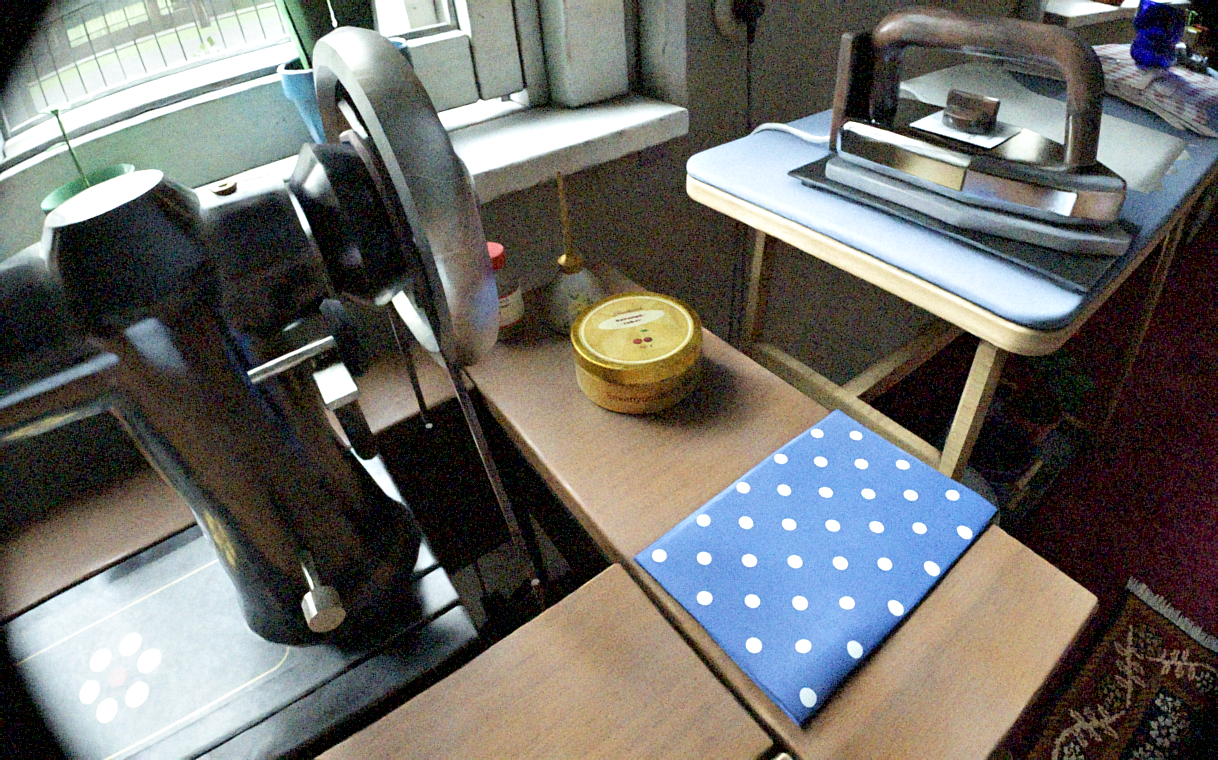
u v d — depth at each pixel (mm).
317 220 217
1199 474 1227
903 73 954
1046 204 363
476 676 285
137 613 306
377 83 190
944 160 390
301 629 289
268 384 231
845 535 331
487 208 627
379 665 285
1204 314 1688
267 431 236
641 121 578
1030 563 309
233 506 242
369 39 199
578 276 482
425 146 190
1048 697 915
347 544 287
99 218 173
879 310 1336
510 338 499
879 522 336
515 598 663
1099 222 358
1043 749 844
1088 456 1305
